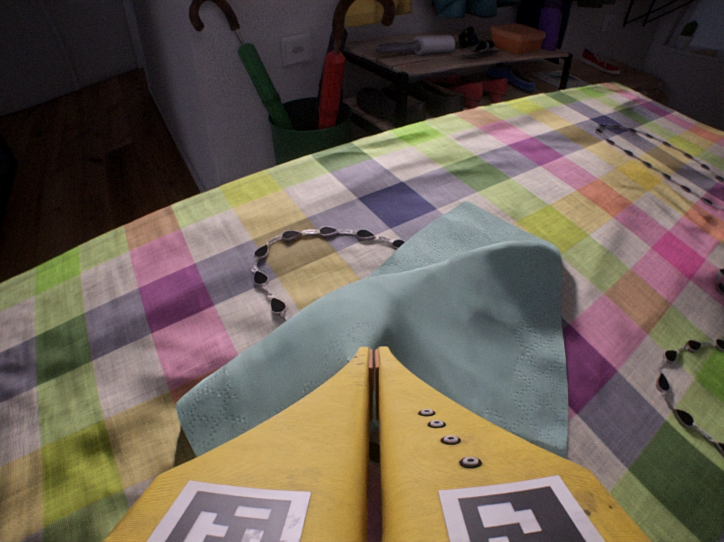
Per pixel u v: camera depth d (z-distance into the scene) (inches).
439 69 35.85
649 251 10.27
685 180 13.29
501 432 2.70
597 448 6.47
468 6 41.45
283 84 42.44
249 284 9.58
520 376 7.64
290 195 12.03
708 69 72.28
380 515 5.96
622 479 5.96
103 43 109.83
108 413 7.09
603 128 15.93
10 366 7.67
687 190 12.58
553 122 15.97
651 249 10.33
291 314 8.96
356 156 13.54
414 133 14.71
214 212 11.55
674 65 77.48
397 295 8.28
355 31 42.56
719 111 73.49
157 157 73.06
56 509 5.62
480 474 2.12
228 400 6.80
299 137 38.34
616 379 7.49
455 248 10.24
